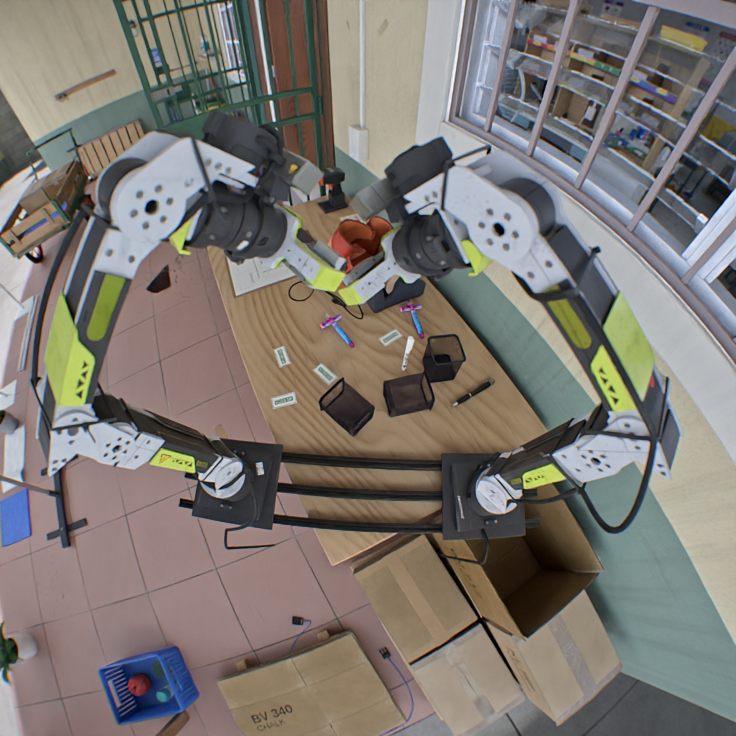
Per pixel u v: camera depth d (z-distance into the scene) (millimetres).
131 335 1787
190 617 1042
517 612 692
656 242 357
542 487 761
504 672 705
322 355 822
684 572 400
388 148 847
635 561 538
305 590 1135
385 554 977
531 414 734
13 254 1805
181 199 193
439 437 712
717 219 255
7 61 1601
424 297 918
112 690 803
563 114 2040
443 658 750
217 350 1716
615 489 571
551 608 596
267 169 252
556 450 328
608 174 1339
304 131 2159
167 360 1688
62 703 714
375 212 292
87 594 1025
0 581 959
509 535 573
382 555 1008
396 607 846
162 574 1128
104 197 168
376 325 868
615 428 222
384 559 925
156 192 175
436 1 379
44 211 1755
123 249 184
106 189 165
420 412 743
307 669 894
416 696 891
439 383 780
